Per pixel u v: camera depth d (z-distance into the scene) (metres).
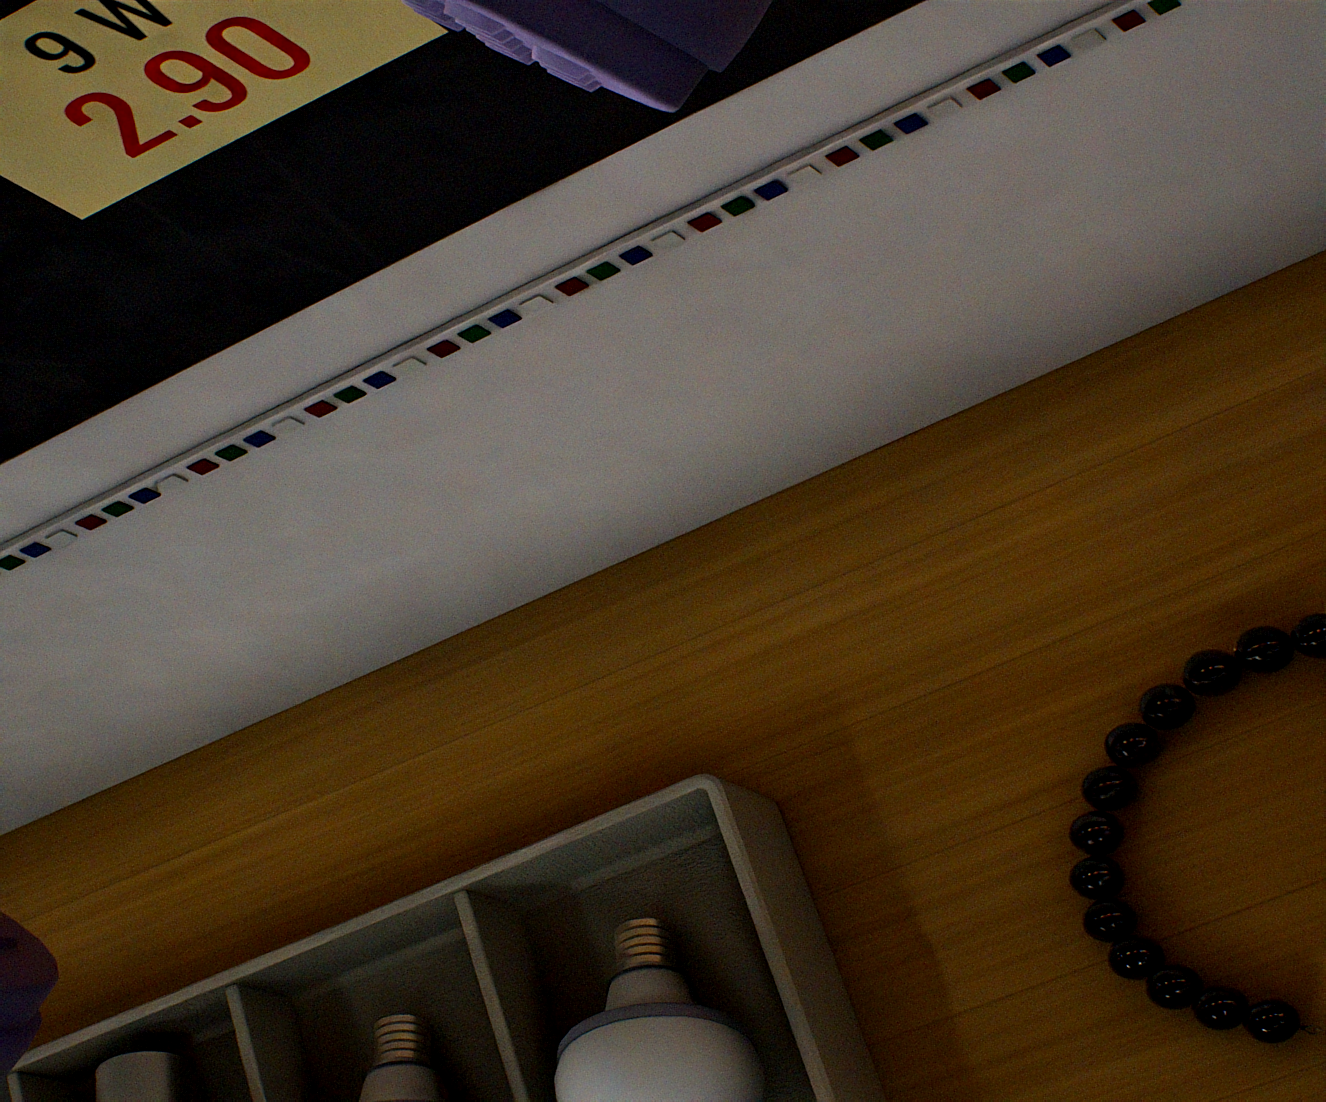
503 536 0.724
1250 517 0.659
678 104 0.147
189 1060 0.734
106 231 0.573
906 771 0.679
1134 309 0.683
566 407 0.674
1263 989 0.610
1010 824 0.659
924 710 0.683
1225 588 0.655
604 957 0.697
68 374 0.616
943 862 0.664
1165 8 0.573
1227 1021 0.602
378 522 0.706
